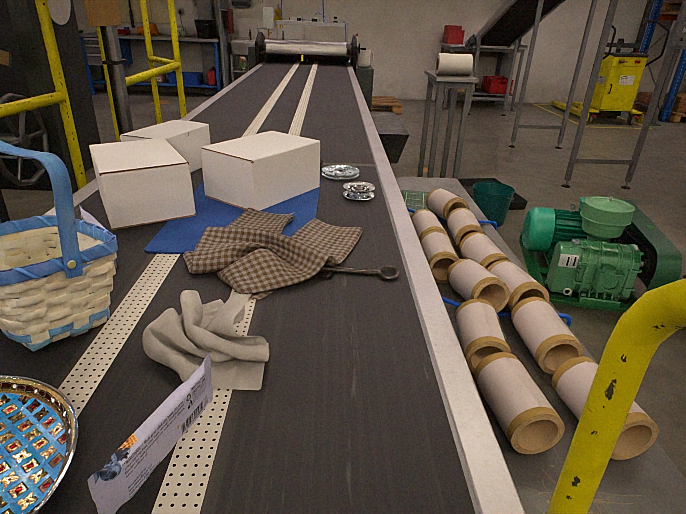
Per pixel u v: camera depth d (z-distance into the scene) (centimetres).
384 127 186.8
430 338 63.7
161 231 89.4
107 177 85.4
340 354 59.6
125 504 40.8
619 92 680.6
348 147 152.1
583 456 34.3
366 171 129.5
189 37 761.9
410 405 52.2
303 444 47.0
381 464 45.2
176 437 44.9
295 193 108.3
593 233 248.1
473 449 47.6
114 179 86.1
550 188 426.1
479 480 44.4
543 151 546.0
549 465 57.3
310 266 76.8
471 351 68.7
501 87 769.3
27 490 41.6
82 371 55.3
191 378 47.1
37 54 214.0
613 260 234.5
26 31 209.8
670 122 733.3
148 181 89.2
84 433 47.3
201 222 93.8
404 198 138.6
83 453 45.2
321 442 47.3
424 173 454.1
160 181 90.3
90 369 55.6
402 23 793.4
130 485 39.6
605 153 546.9
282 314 67.0
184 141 118.3
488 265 100.2
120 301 68.6
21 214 333.5
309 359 58.5
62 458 44.0
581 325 235.1
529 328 74.0
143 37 738.5
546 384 70.0
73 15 397.2
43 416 48.7
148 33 346.6
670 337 228.7
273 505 41.1
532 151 544.3
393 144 184.0
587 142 594.0
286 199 106.2
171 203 93.0
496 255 92.4
